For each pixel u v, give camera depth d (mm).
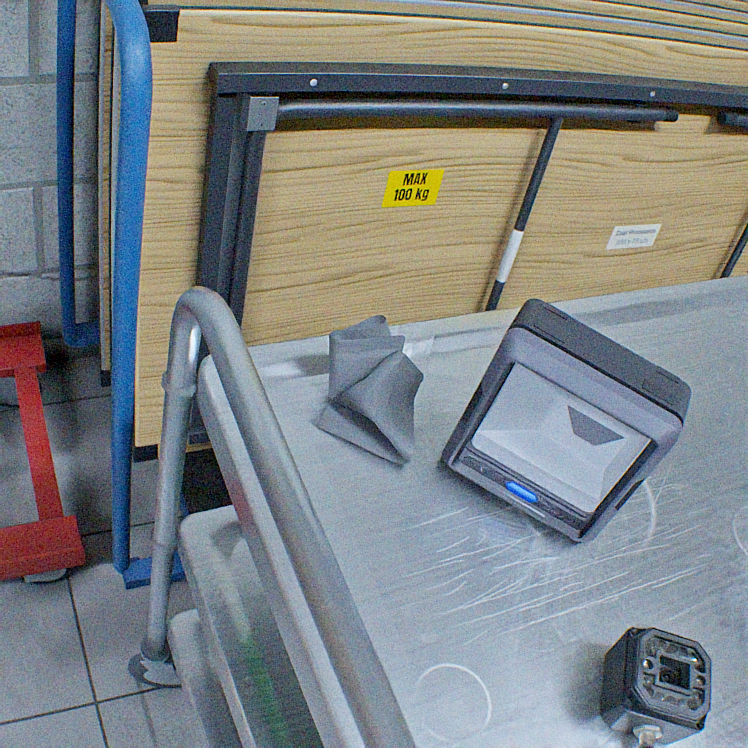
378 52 997
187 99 941
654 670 538
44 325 1543
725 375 845
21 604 1283
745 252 1640
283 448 488
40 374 1595
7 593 1289
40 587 1311
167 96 928
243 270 1107
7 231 1339
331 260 1206
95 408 1575
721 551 684
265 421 497
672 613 630
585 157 1266
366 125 1067
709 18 1309
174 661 1084
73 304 1415
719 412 803
